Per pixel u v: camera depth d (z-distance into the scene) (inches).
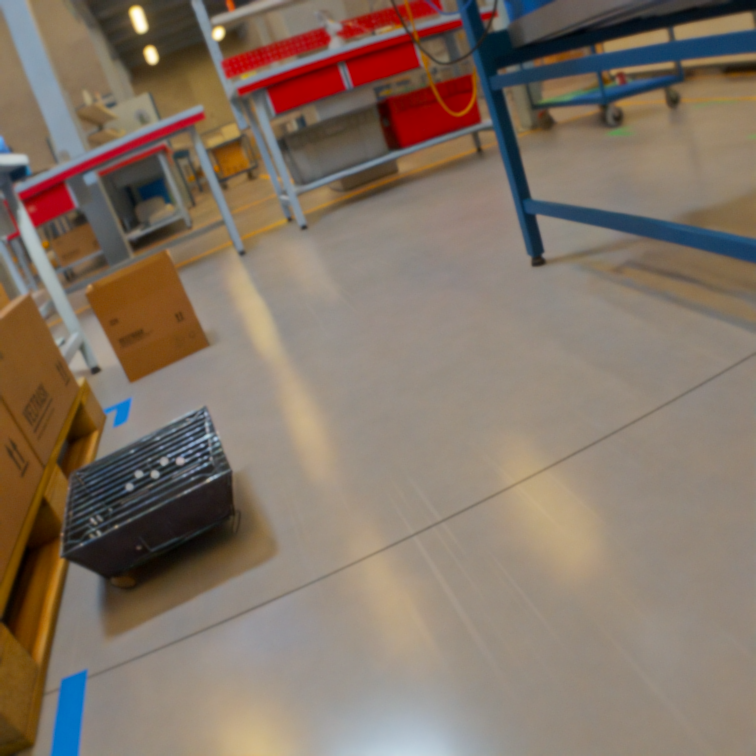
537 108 163.03
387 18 145.15
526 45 58.61
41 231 598.20
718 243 39.00
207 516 38.23
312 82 123.68
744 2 62.73
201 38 542.03
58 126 135.51
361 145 138.82
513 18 56.33
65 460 59.66
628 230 48.46
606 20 55.75
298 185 144.22
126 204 323.95
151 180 329.26
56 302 83.22
